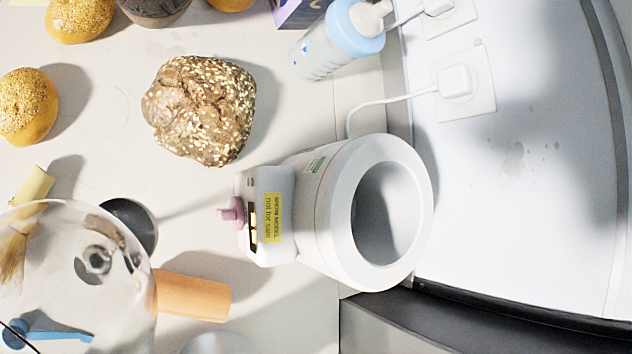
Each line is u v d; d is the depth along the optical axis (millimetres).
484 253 260
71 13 155
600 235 147
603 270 140
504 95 236
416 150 352
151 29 224
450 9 272
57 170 178
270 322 280
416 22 333
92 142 197
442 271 310
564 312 166
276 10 286
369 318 286
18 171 156
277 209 208
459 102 279
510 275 228
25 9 147
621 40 114
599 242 147
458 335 214
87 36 178
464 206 287
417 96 346
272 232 205
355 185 185
